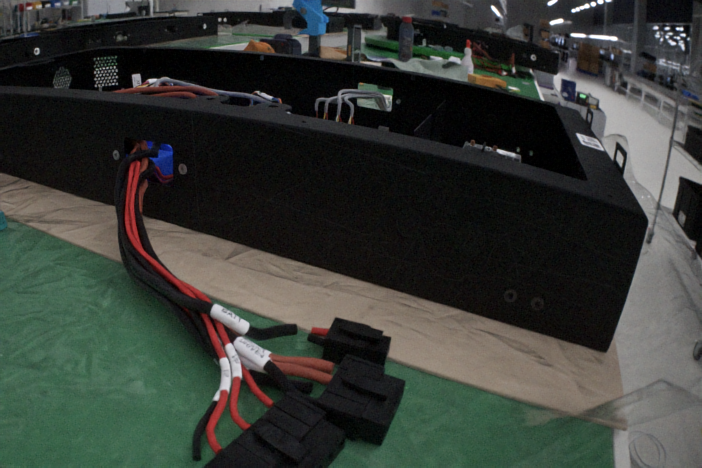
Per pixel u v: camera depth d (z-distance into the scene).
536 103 0.624
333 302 0.351
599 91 10.922
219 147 0.402
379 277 0.366
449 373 0.281
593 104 3.244
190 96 0.548
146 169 0.429
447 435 0.242
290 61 0.816
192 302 0.298
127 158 0.420
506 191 0.293
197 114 0.402
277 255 0.411
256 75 0.858
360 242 0.365
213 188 0.419
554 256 0.287
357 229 0.363
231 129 0.390
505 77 1.799
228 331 0.290
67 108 0.483
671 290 1.879
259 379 0.274
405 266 0.352
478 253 0.317
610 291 0.269
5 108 0.544
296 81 0.823
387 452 0.235
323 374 0.269
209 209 0.429
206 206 0.430
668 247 2.331
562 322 0.297
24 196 0.523
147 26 2.137
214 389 0.278
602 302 0.275
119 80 1.014
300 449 0.212
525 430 0.238
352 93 0.724
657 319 1.670
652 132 6.336
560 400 0.250
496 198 0.299
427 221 0.331
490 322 0.326
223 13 3.298
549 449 0.222
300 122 0.374
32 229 0.456
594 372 0.268
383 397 0.241
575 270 0.281
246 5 10.011
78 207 0.495
